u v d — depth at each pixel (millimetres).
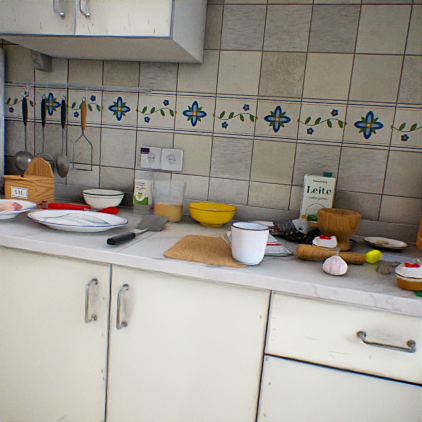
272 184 1407
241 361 908
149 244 1021
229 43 1370
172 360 951
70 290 992
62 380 1041
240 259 898
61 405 1054
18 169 1655
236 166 1429
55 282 1000
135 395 992
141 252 943
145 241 1047
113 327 978
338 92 1309
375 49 1263
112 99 1507
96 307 981
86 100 1533
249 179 1426
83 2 1126
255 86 1371
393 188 1312
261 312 878
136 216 1371
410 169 1291
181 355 943
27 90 1522
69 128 1569
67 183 1609
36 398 1072
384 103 1280
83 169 1505
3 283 1040
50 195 1420
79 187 1574
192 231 1211
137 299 950
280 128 1371
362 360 839
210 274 873
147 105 1476
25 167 1536
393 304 787
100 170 1563
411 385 822
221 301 898
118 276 953
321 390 872
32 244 976
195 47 1297
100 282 968
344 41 1282
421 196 1295
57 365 1038
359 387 850
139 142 1506
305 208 1287
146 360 969
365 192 1336
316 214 1285
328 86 1313
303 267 931
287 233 1185
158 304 938
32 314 1032
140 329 960
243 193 1437
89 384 1022
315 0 1284
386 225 1314
